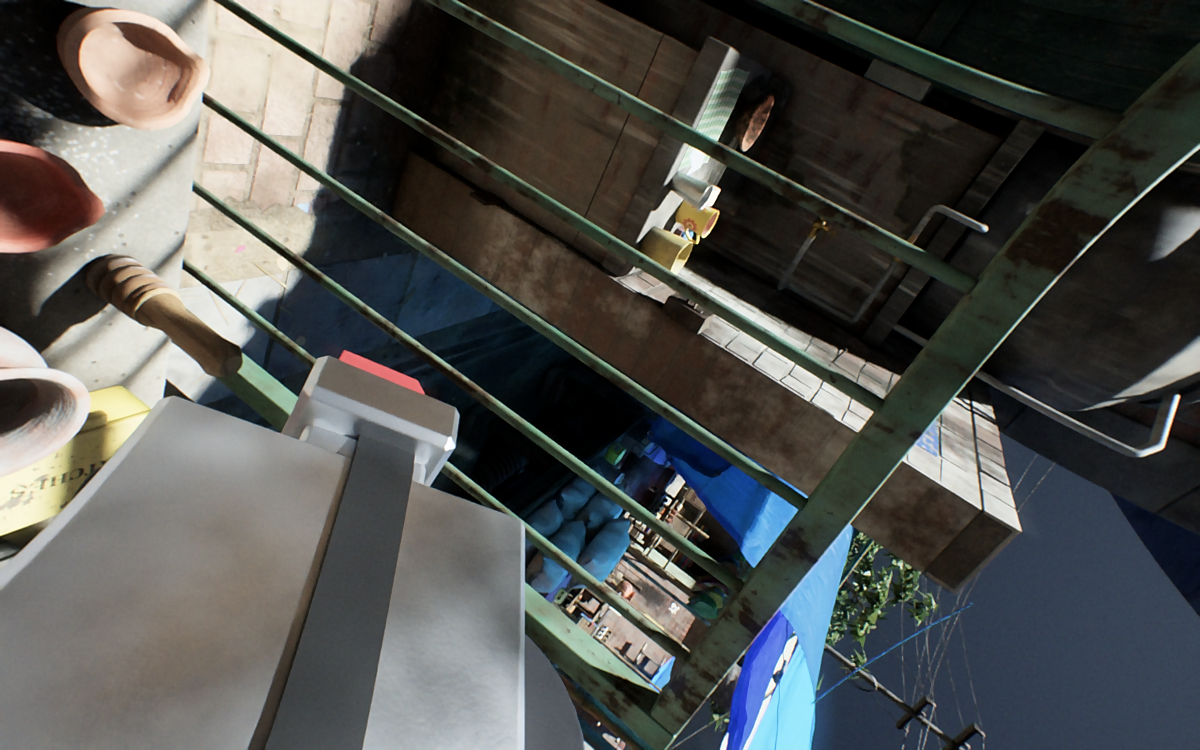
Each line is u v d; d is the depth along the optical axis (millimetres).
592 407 4475
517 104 1894
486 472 4071
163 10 496
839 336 2317
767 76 1951
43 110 478
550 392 4387
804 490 1761
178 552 81
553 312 1979
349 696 78
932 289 2312
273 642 78
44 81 471
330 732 74
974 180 2101
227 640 76
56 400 494
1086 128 396
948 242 2173
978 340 434
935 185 2184
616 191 1823
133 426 609
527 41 539
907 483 1635
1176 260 2065
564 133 1850
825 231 2182
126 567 77
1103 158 387
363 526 97
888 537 1692
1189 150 376
